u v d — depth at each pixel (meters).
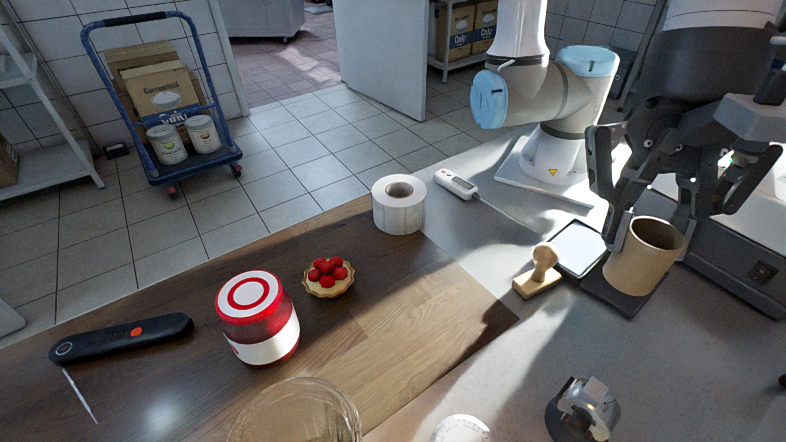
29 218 2.008
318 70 3.630
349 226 0.606
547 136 0.647
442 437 0.341
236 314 0.361
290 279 0.524
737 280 0.480
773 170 0.463
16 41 1.993
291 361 0.432
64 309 1.561
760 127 0.201
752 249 0.453
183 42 2.424
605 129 0.290
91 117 2.353
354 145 2.541
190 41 2.443
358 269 0.537
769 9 0.240
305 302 0.495
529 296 0.486
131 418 0.388
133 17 1.533
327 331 0.461
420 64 2.511
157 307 0.492
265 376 0.419
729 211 0.295
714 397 0.397
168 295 0.506
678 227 0.313
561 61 0.579
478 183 0.693
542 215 0.622
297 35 4.530
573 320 0.470
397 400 0.398
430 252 0.560
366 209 0.638
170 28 2.346
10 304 1.584
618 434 0.372
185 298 0.502
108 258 1.778
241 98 2.808
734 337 0.450
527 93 0.547
